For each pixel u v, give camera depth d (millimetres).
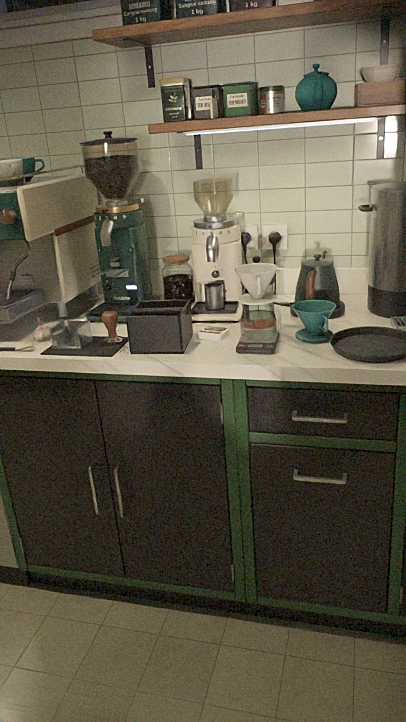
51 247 1778
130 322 1528
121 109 1915
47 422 1712
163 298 2064
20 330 1836
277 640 1769
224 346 1573
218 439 1582
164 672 1693
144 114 1903
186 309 1565
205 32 1655
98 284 2173
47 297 1849
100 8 1797
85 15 1816
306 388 1461
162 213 2016
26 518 1888
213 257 1726
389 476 1493
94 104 1932
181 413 1580
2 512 1909
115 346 1621
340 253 1914
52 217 1732
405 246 1586
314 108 1614
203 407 1555
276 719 1536
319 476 1546
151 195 2001
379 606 1661
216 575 1774
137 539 1799
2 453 1805
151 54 1823
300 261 1958
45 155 2043
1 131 2051
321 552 1640
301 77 1744
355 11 1504
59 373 1633
